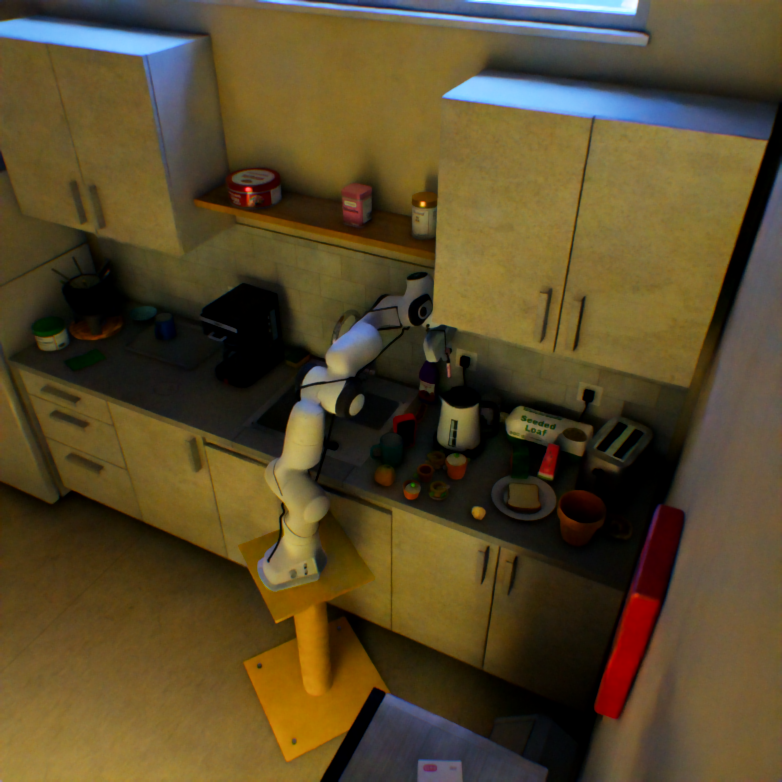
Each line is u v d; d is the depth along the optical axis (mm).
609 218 1794
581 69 1942
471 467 2472
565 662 2454
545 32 1914
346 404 1980
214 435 2611
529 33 1934
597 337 1993
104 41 2325
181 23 2434
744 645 313
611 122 1668
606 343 1990
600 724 1827
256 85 2433
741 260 2025
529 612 2394
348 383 1992
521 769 1377
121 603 3095
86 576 3210
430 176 2323
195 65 2380
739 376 823
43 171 2668
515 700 2742
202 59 2401
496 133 1806
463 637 2649
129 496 3237
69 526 3446
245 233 2813
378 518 2487
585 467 2273
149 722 2673
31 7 2692
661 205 1719
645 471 2393
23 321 3058
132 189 2507
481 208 1938
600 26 1903
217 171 2625
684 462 1692
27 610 3066
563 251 1899
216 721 2676
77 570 3236
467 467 2472
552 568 2224
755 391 597
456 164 1902
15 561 3277
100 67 2272
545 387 2563
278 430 2832
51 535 3401
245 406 2741
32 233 2978
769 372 540
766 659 264
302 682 2787
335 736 2631
